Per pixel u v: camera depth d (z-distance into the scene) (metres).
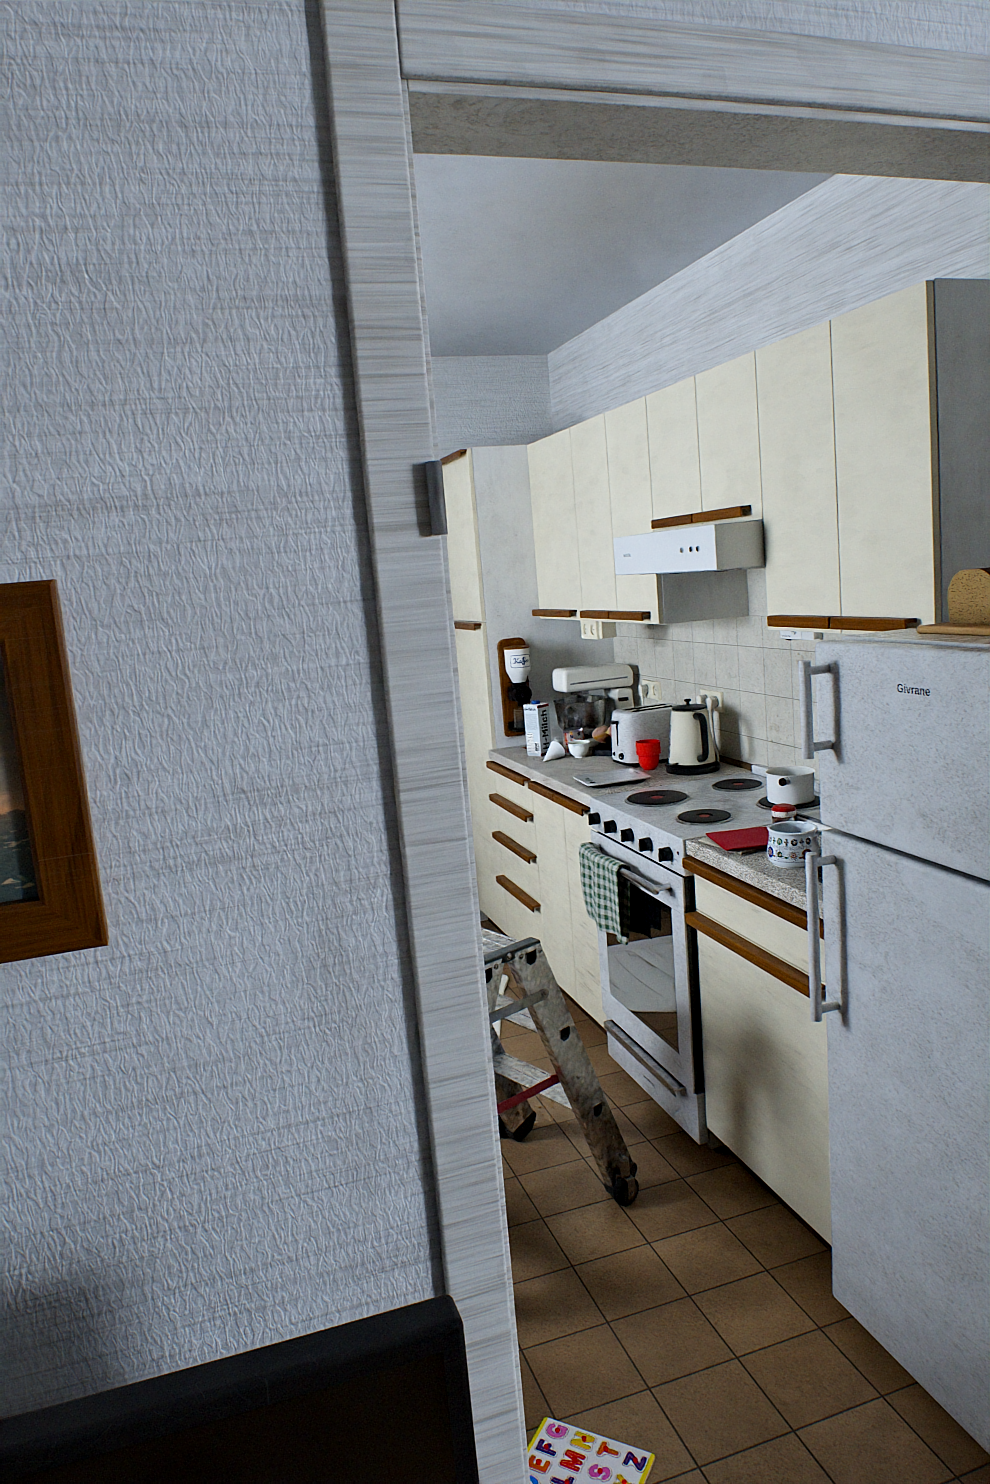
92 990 0.821
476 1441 0.967
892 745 1.742
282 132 0.787
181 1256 0.870
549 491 3.879
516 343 4.287
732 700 3.412
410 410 0.830
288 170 0.792
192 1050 0.852
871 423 2.122
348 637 0.851
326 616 0.843
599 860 2.942
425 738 0.867
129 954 0.826
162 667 0.808
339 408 0.826
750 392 2.528
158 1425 0.618
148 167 0.761
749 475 2.580
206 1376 0.642
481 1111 0.926
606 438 3.346
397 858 0.887
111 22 0.741
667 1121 2.944
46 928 0.783
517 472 4.048
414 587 0.849
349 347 0.823
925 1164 1.789
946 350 1.953
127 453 0.781
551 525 3.903
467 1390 0.684
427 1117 0.925
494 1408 0.969
